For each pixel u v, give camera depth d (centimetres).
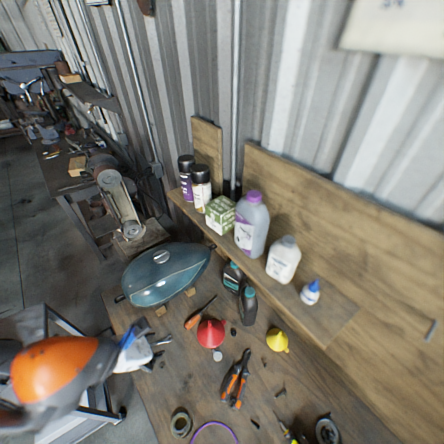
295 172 54.6
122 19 94.0
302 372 82.5
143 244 137.2
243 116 68.3
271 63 49.6
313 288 53.3
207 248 108.4
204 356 86.3
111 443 128.9
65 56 236.6
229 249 71.9
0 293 199.0
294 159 59.9
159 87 98.8
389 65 34.2
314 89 47.6
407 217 40.5
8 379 81.8
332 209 50.9
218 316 97.9
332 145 49.9
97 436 131.1
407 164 40.4
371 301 53.8
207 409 74.6
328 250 57.5
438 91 33.1
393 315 50.6
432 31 28.9
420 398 55.2
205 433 70.2
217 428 71.1
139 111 138.8
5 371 80.1
